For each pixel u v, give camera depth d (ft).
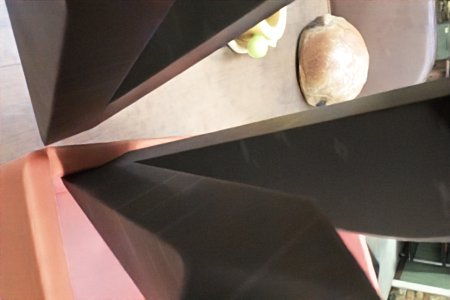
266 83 1.182
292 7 1.338
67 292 0.193
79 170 0.222
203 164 0.190
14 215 0.202
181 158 0.195
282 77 1.274
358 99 0.174
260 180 0.179
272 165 0.174
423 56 2.228
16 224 0.201
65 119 0.189
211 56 0.946
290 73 1.326
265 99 1.177
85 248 0.624
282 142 0.168
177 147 0.208
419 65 2.240
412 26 2.227
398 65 2.279
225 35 0.177
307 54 1.313
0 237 0.218
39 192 0.195
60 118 0.181
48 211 0.196
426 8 2.184
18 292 0.206
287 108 1.306
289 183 0.173
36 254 0.188
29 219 0.190
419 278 14.541
